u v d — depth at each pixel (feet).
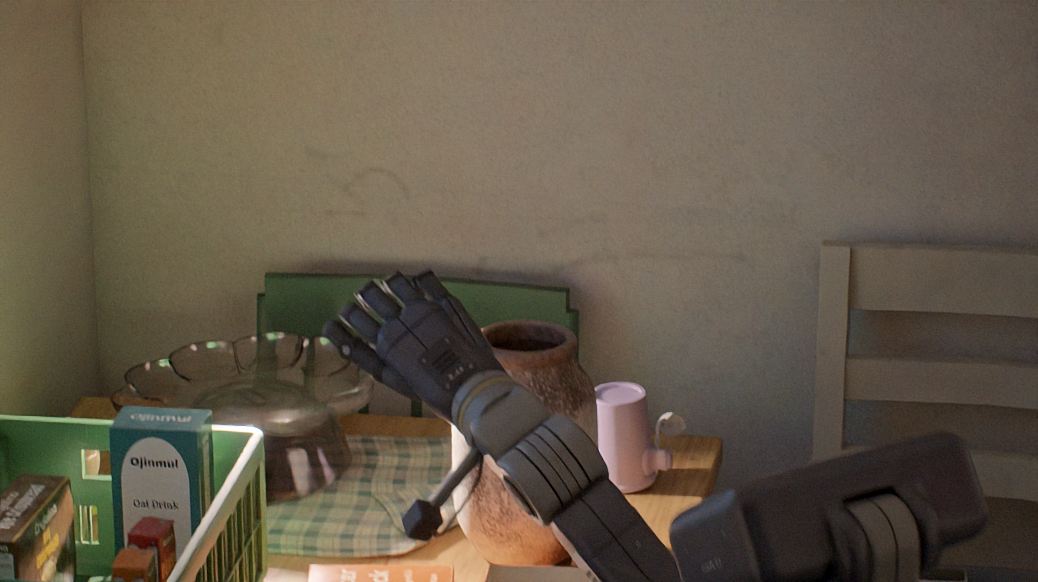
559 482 7.694
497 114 12.073
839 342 11.843
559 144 12.067
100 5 12.223
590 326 12.292
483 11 11.947
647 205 12.084
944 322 12.021
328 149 12.248
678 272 12.151
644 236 12.128
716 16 11.787
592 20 11.880
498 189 12.174
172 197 12.436
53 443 10.476
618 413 11.150
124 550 9.753
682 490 11.282
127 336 12.673
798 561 5.948
